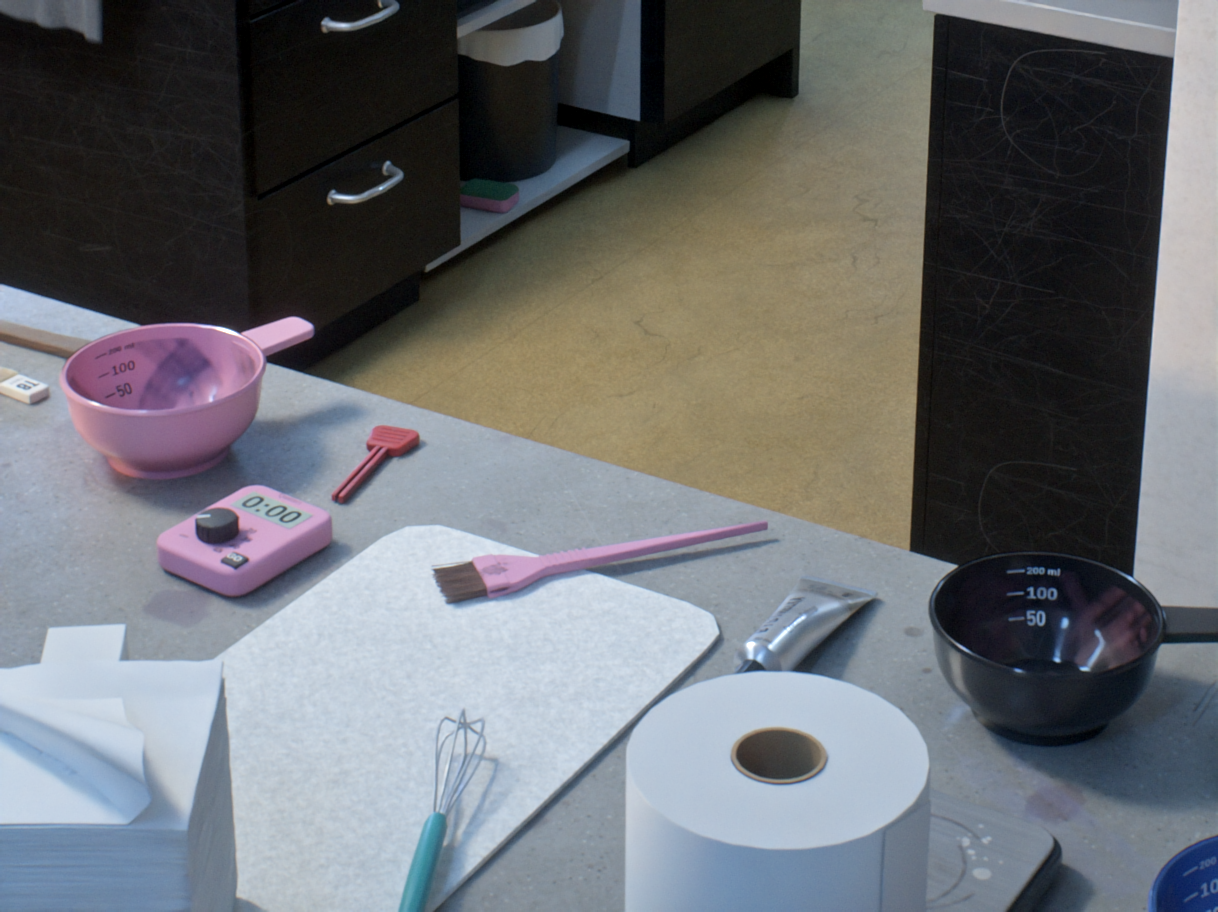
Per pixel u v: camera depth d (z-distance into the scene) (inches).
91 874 45.03
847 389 150.47
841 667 59.17
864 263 167.13
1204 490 109.69
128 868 45.03
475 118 170.52
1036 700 55.10
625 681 58.15
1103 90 108.99
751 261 167.05
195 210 140.97
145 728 47.45
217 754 48.35
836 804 39.93
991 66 111.25
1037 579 59.55
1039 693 55.00
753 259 167.35
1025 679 54.92
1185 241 106.88
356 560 62.76
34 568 62.43
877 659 59.51
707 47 181.76
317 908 50.59
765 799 40.01
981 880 50.75
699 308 160.28
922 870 40.43
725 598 61.82
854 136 188.02
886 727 41.86
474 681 58.03
